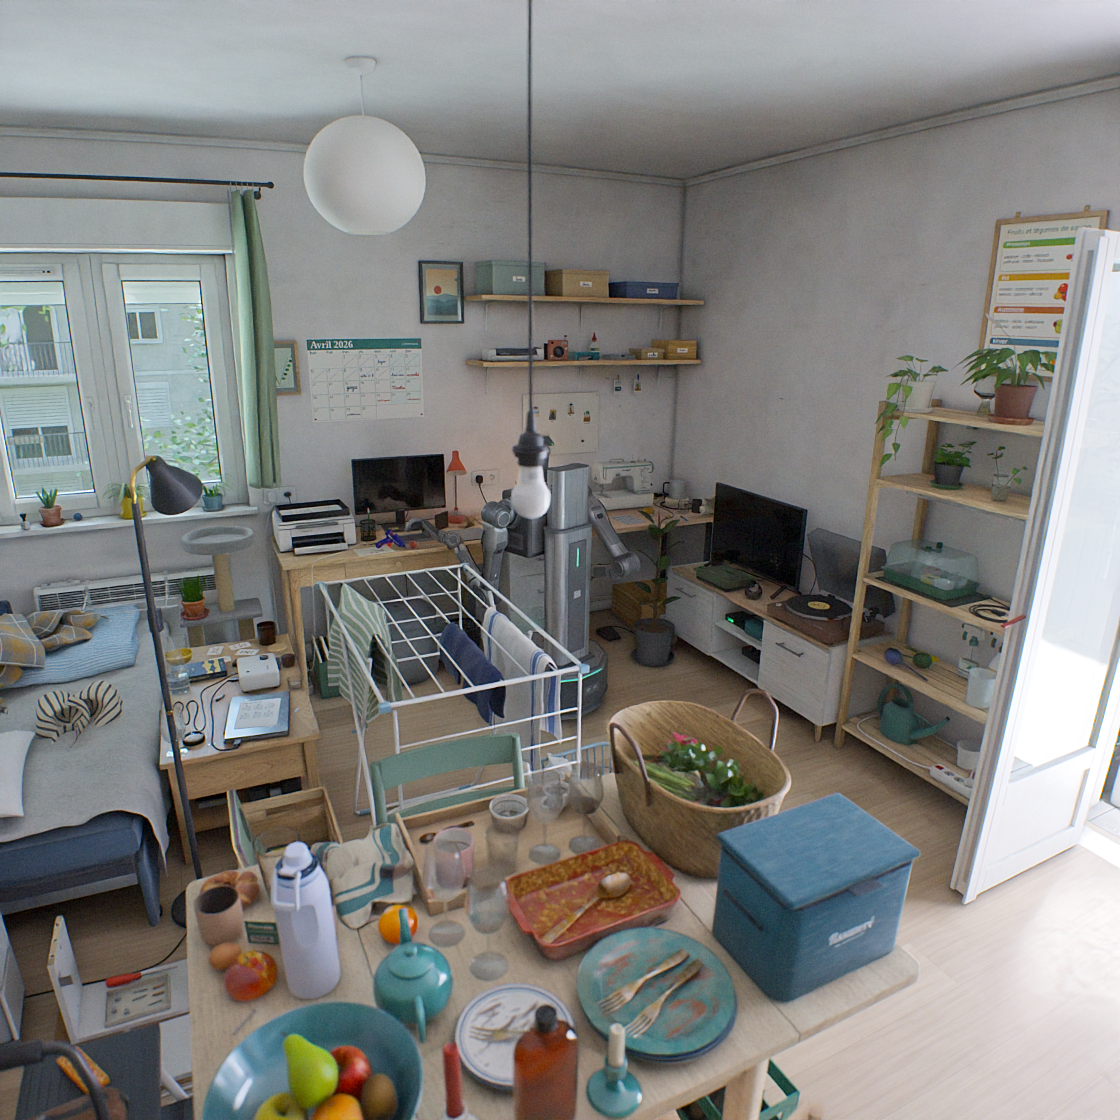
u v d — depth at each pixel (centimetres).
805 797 306.0
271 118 309.3
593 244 434.2
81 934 229.8
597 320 448.4
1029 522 213.9
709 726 180.9
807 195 362.7
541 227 418.5
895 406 286.8
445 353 415.3
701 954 131.6
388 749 338.7
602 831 166.0
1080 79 237.7
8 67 233.2
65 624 330.5
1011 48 215.0
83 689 270.2
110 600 367.9
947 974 219.1
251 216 333.7
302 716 279.7
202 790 258.8
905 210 314.1
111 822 218.4
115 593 368.7
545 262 425.1
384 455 416.5
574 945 133.4
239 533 370.6
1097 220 244.9
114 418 364.3
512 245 414.4
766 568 403.8
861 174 331.9
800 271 373.9
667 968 130.0
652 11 200.2
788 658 354.1
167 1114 153.1
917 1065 190.6
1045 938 231.3
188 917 142.2
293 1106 99.9
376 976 120.2
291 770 271.0
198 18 201.8
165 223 332.4
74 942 226.5
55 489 351.7
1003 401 257.6
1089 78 236.0
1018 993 211.5
